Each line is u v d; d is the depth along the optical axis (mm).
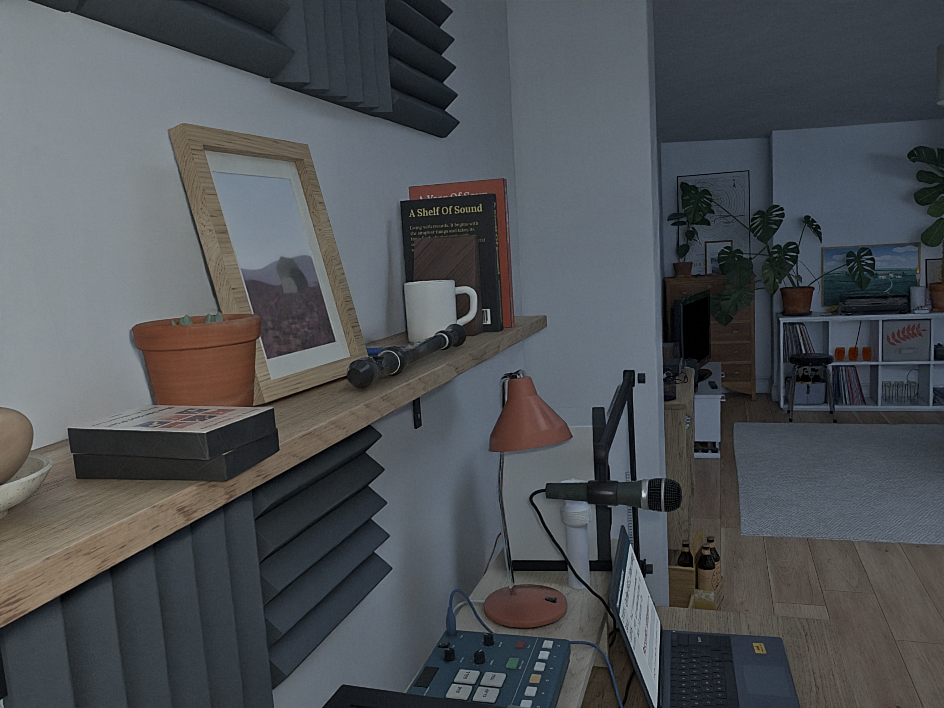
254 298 753
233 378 618
